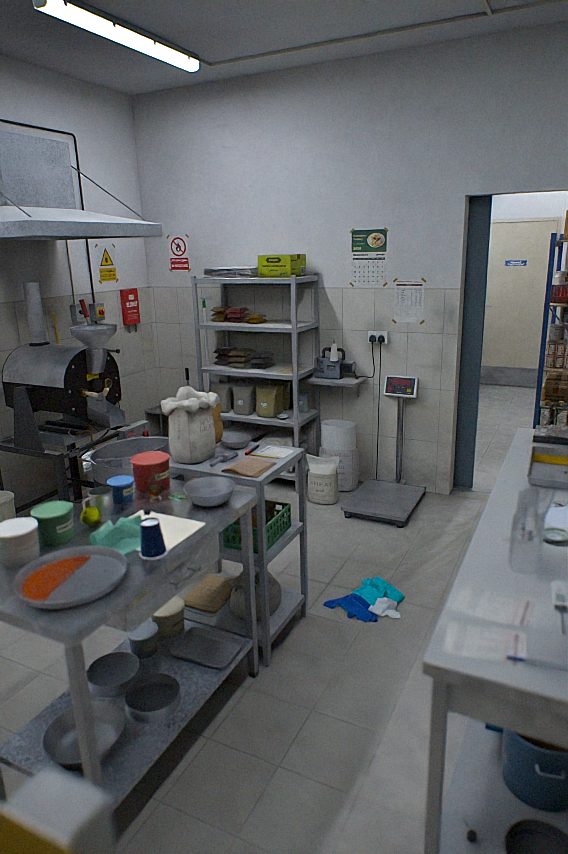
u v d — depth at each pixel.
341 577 3.393
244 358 4.565
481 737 2.073
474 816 1.790
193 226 4.817
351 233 4.259
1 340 3.926
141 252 5.052
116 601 1.700
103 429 4.002
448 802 1.836
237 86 4.343
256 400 4.574
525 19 3.352
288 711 2.427
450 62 3.697
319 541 3.812
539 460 2.608
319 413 4.735
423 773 2.127
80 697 1.641
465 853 1.682
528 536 1.928
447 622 1.528
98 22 3.047
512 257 7.287
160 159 4.787
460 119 3.757
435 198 3.947
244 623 2.787
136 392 5.180
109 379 3.824
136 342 5.113
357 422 4.635
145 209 4.977
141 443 3.979
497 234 7.293
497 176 3.750
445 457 4.393
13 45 3.543
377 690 2.528
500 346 7.626
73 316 4.420
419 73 3.790
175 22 3.253
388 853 1.851
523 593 1.645
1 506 3.606
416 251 4.092
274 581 2.893
